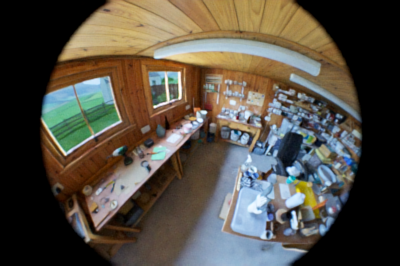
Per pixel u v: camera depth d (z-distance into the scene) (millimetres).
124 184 669
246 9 142
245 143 2417
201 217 1049
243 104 2316
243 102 2289
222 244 677
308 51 191
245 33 308
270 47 347
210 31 366
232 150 2409
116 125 879
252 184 847
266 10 113
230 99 2415
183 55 1011
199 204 1238
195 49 562
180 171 1614
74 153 408
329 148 1007
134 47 500
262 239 356
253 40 371
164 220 952
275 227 409
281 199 629
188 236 785
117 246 337
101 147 688
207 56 1021
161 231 795
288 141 1217
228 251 579
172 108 1757
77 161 412
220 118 2212
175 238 739
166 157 1070
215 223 962
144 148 1175
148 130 1324
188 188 1489
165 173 1420
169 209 1120
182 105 2041
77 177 398
